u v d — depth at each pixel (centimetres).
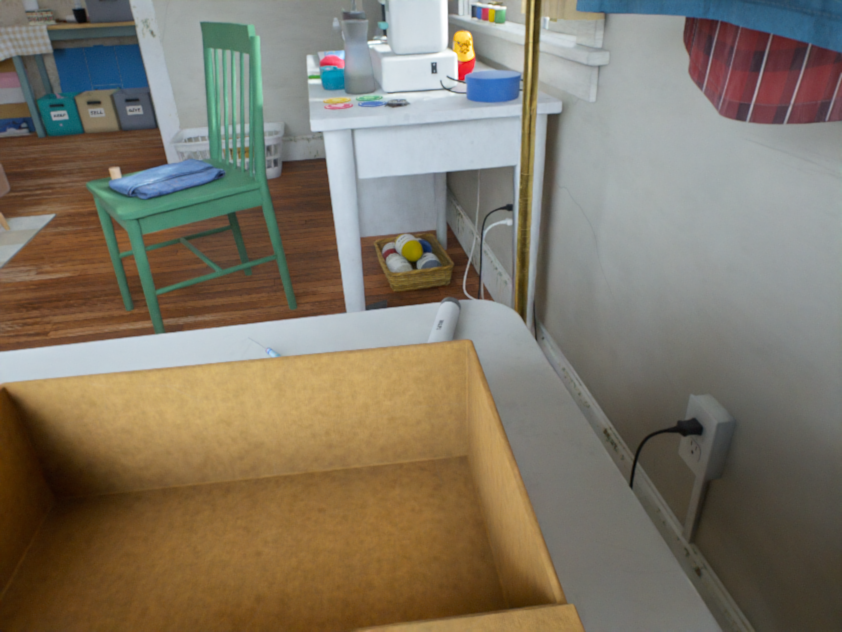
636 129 107.1
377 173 129.5
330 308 213.0
